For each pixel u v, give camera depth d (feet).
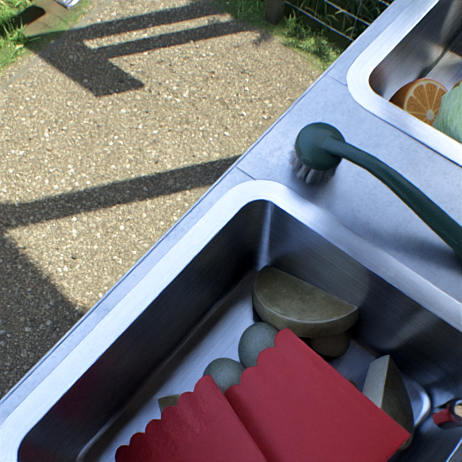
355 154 1.632
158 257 1.713
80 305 4.865
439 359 1.798
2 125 5.594
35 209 5.230
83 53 5.914
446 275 1.668
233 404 1.783
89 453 1.971
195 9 6.105
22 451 1.534
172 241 1.732
